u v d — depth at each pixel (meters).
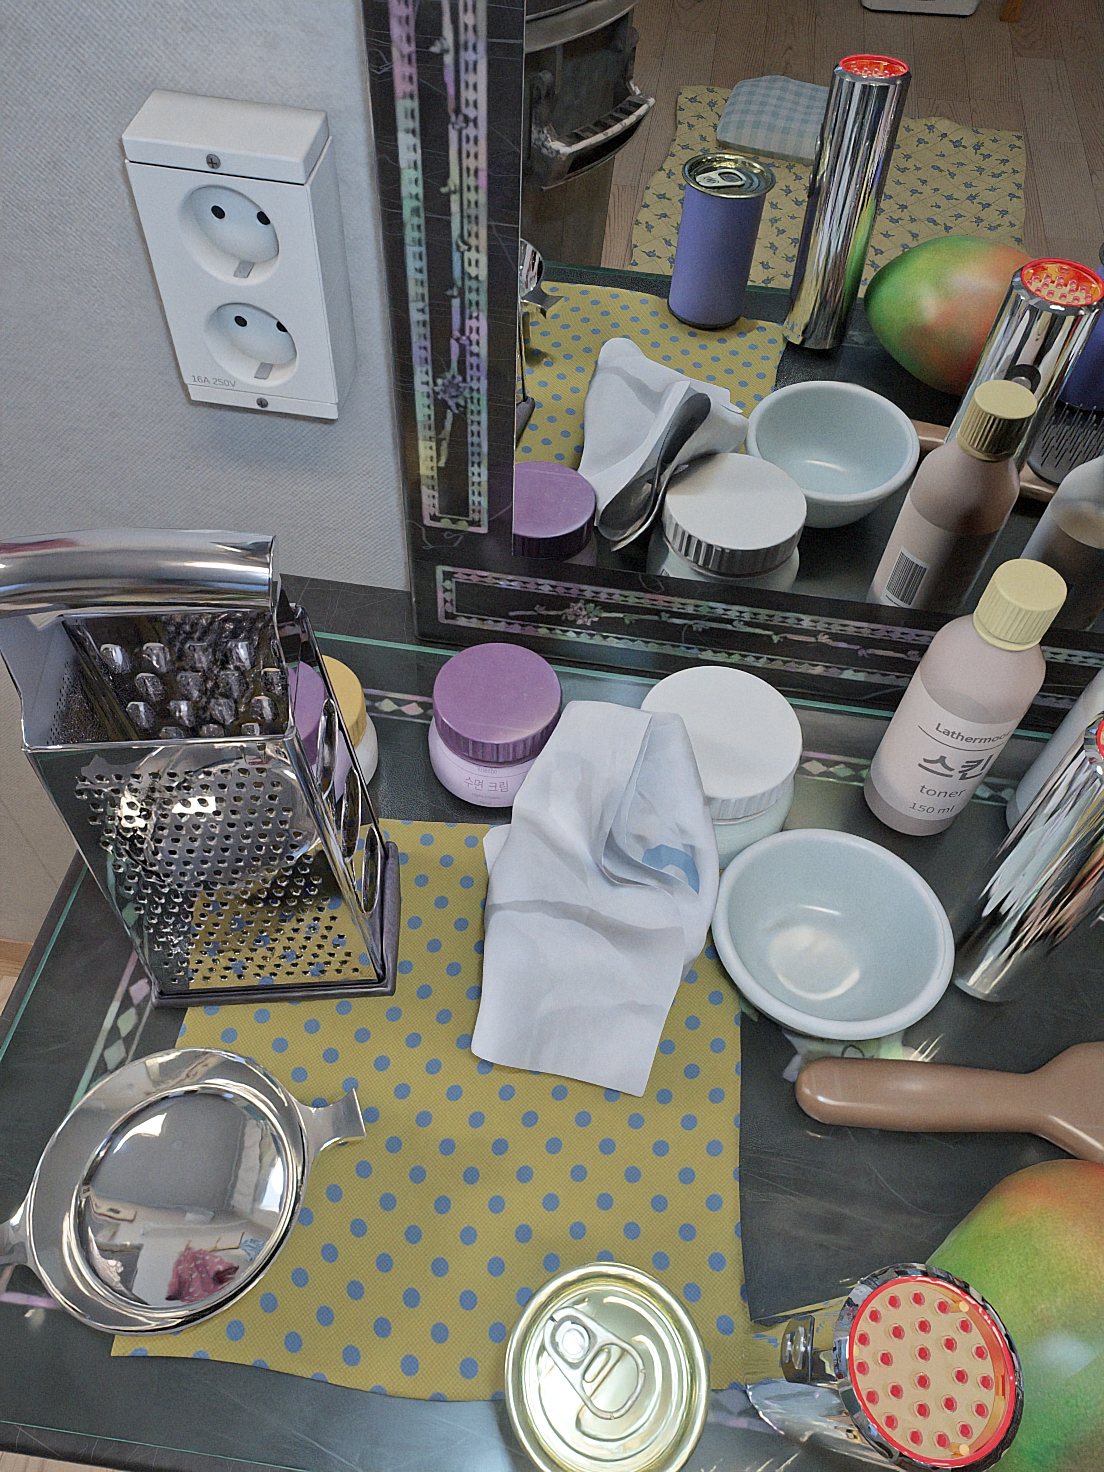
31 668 0.356
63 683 0.379
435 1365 0.419
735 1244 0.445
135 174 0.445
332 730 0.415
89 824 0.381
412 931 0.520
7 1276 0.437
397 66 0.384
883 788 0.548
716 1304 0.435
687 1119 0.475
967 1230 0.406
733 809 0.505
